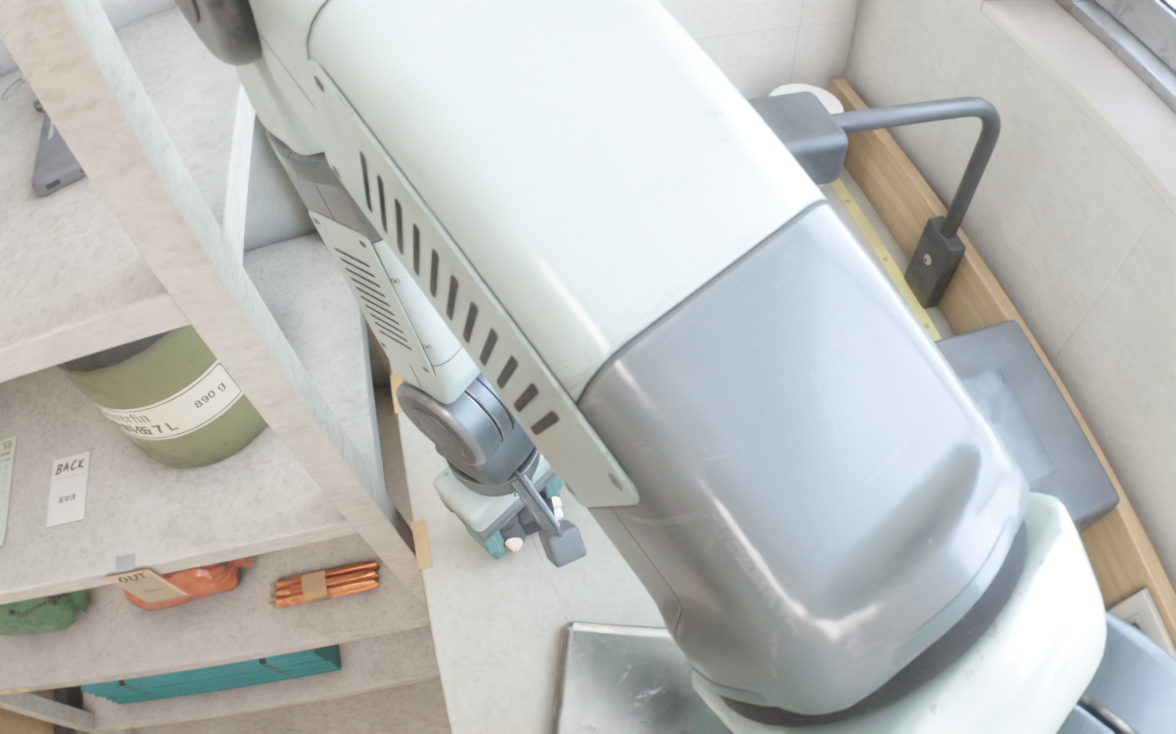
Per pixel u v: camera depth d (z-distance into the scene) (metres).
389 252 0.310
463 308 0.162
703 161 0.143
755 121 0.150
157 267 0.363
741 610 0.135
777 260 0.142
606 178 0.138
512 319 0.140
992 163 0.649
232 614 0.983
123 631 0.970
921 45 0.702
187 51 0.537
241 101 0.486
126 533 0.672
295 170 0.281
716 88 0.148
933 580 0.127
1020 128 0.592
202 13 0.172
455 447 0.442
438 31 0.137
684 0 0.750
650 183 0.140
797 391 0.138
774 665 0.134
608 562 0.645
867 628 0.127
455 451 0.449
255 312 0.432
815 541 0.132
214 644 0.959
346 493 0.618
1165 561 0.509
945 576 0.127
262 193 0.826
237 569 0.984
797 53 0.841
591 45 0.144
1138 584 0.514
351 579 0.985
